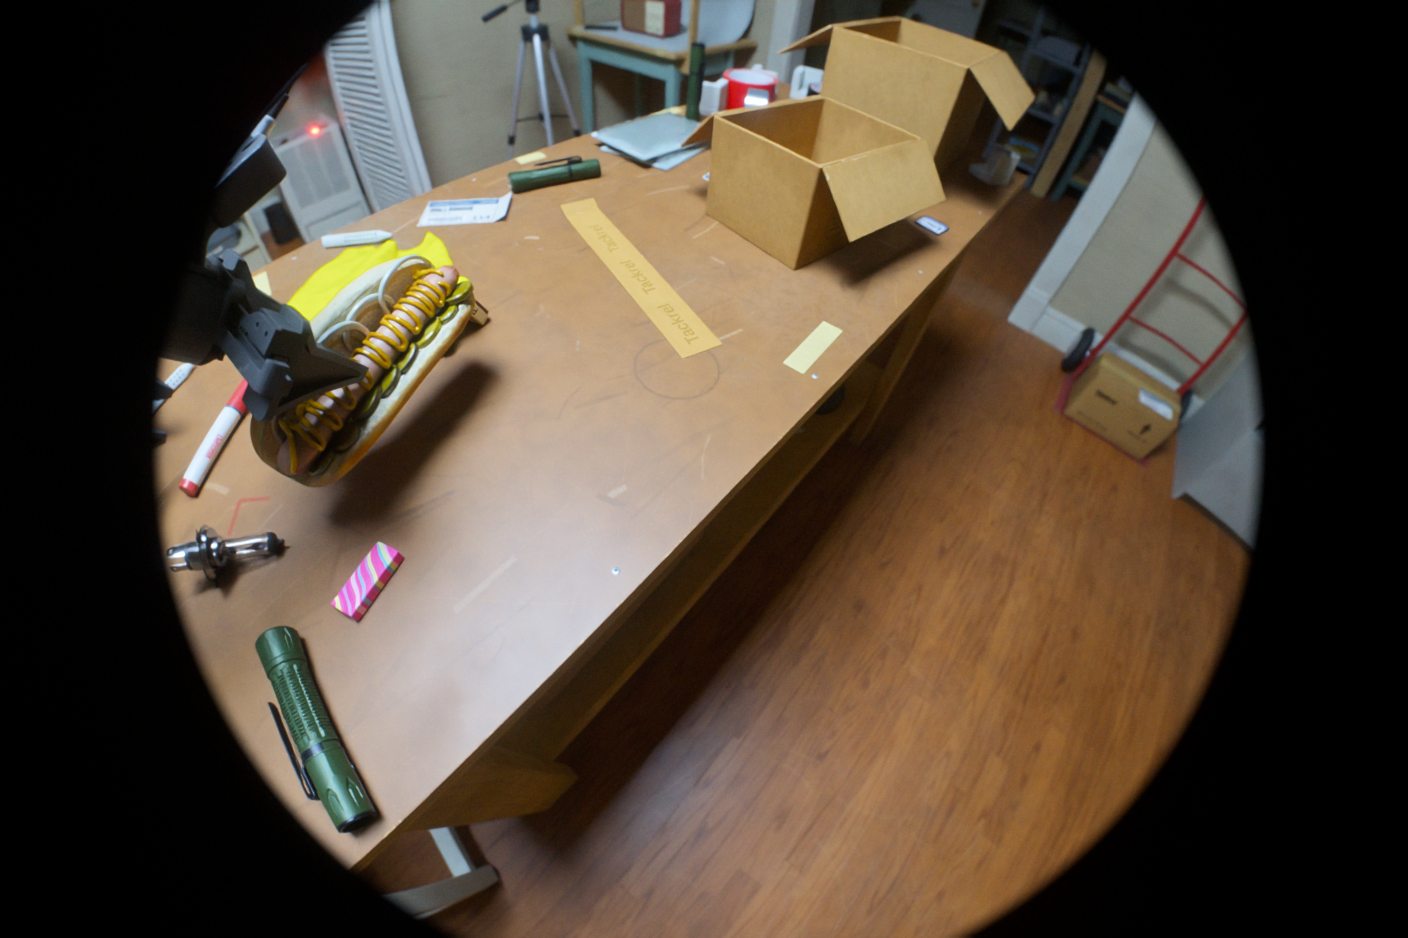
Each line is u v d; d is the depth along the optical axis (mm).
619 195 675
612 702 1045
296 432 283
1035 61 5272
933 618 1223
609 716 1027
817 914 825
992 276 2281
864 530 1364
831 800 959
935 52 834
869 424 1455
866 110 704
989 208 780
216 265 221
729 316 529
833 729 1047
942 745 1037
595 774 955
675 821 916
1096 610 1263
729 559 1063
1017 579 1307
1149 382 1575
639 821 910
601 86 2297
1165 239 1480
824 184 516
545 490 379
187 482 329
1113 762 1010
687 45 1816
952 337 1942
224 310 212
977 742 1043
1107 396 1577
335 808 216
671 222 640
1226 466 1322
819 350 508
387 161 1575
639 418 431
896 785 982
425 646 300
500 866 831
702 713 1048
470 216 614
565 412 428
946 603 1250
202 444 351
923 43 835
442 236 583
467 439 401
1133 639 1213
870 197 527
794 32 1892
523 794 628
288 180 1652
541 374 453
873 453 1536
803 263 597
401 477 374
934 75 619
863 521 1382
